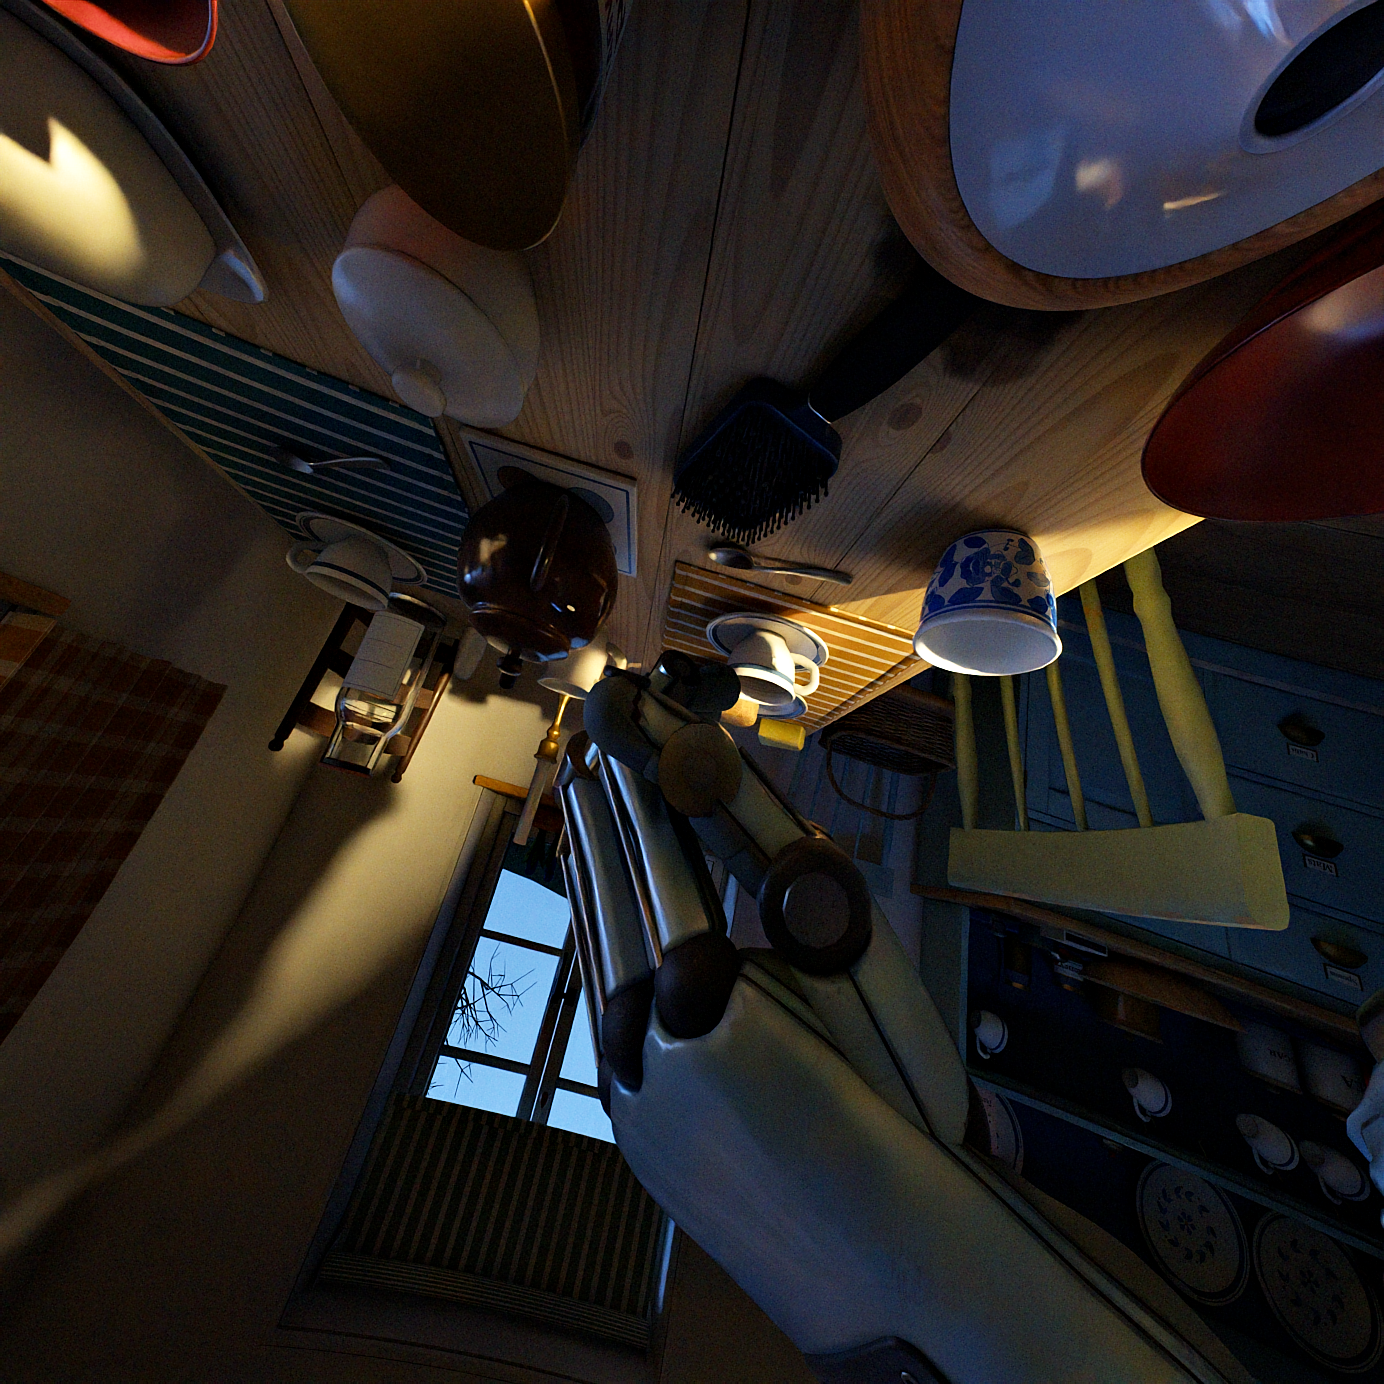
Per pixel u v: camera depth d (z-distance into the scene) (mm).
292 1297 1459
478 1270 1585
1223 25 114
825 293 281
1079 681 1654
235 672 1334
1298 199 155
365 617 1532
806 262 271
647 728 117
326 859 1668
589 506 483
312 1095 1529
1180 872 586
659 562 565
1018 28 135
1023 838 814
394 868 1684
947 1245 99
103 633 1044
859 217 251
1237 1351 1587
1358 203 159
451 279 257
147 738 1037
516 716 1853
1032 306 192
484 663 1887
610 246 290
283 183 320
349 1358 1431
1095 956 1697
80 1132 1378
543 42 148
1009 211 163
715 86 228
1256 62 111
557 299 325
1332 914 1558
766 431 348
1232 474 265
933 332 267
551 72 152
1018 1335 98
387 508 616
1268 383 254
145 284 335
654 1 215
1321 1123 1870
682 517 482
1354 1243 1609
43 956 1005
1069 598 1726
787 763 1943
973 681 1851
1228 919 533
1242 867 519
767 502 378
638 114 241
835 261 268
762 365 326
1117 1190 1734
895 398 323
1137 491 345
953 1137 107
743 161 245
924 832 1908
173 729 1078
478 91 160
